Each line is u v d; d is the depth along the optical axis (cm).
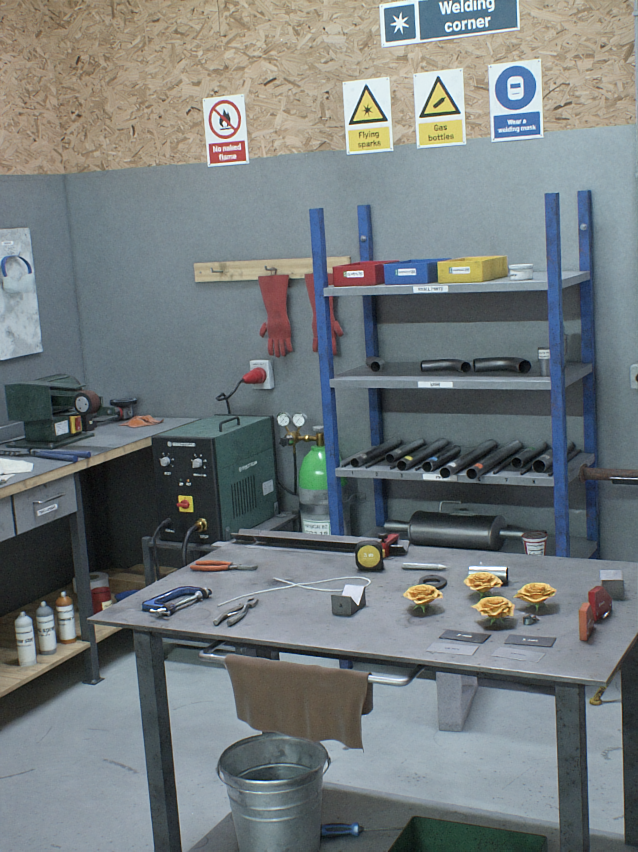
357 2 465.1
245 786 297.7
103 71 523.2
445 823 296.2
